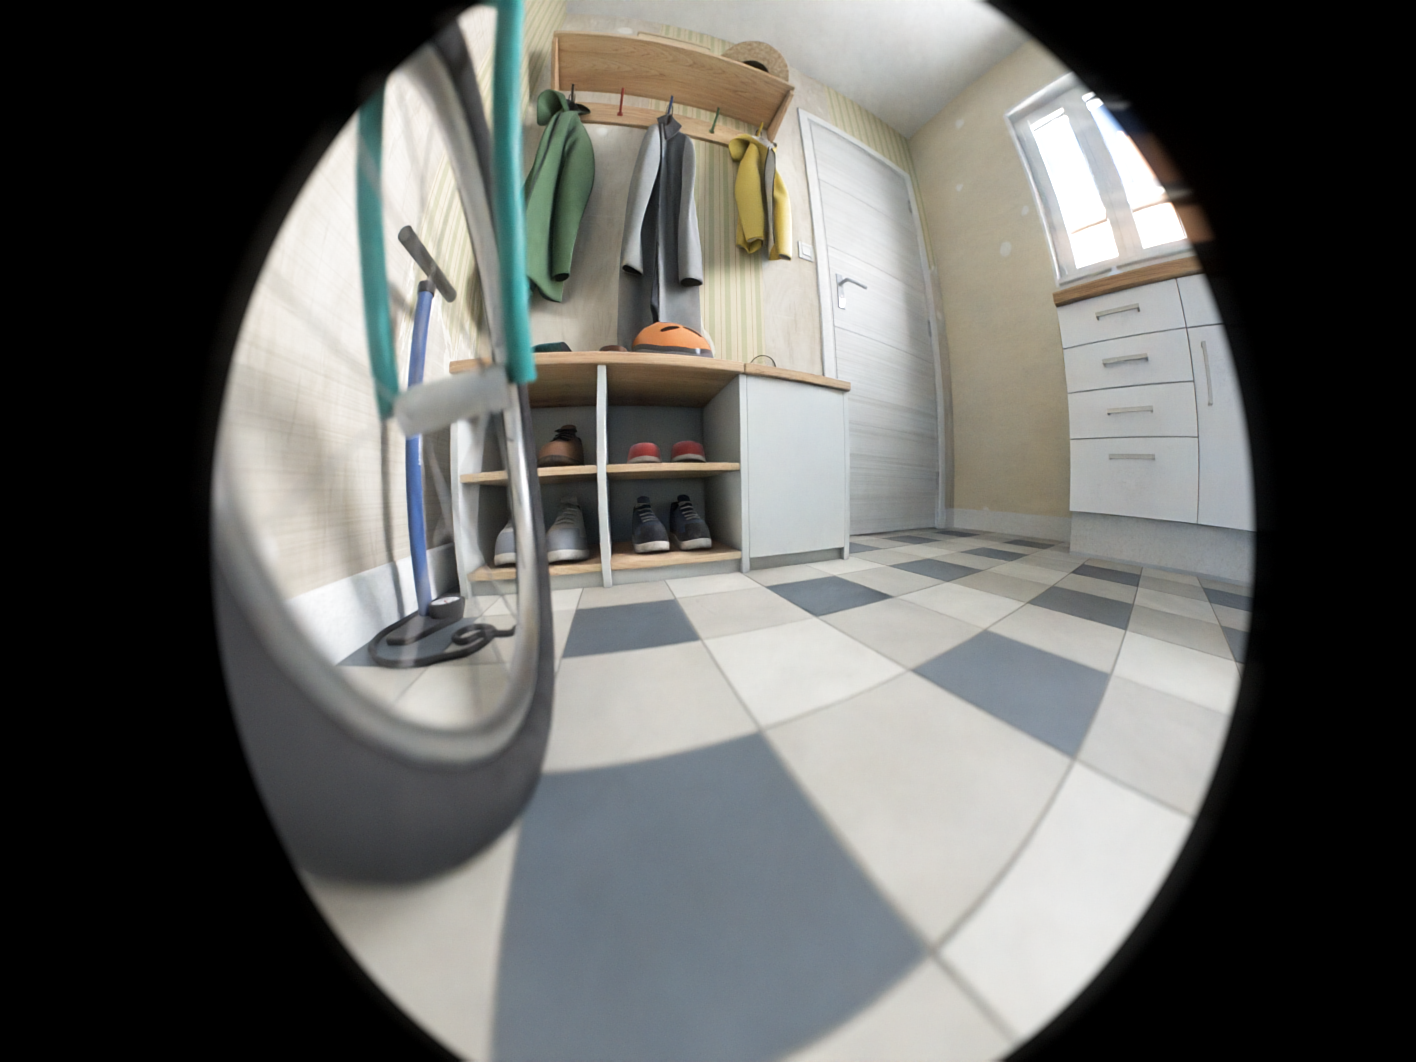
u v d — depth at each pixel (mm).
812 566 878
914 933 92
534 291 860
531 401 824
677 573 784
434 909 80
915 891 113
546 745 200
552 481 845
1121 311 477
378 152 71
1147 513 515
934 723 241
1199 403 310
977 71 741
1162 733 116
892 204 1387
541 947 86
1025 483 1269
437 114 86
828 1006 70
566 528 707
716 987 82
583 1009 65
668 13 725
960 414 1607
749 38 898
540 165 651
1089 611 382
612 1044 54
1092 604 405
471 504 629
